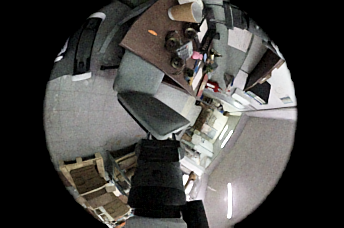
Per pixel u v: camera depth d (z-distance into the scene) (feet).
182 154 0.613
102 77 2.156
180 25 0.840
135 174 0.343
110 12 0.738
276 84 1.300
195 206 0.218
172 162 0.465
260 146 4.039
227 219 1.497
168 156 0.501
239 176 4.520
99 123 2.810
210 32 1.467
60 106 1.080
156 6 0.403
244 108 7.287
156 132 1.087
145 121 1.181
